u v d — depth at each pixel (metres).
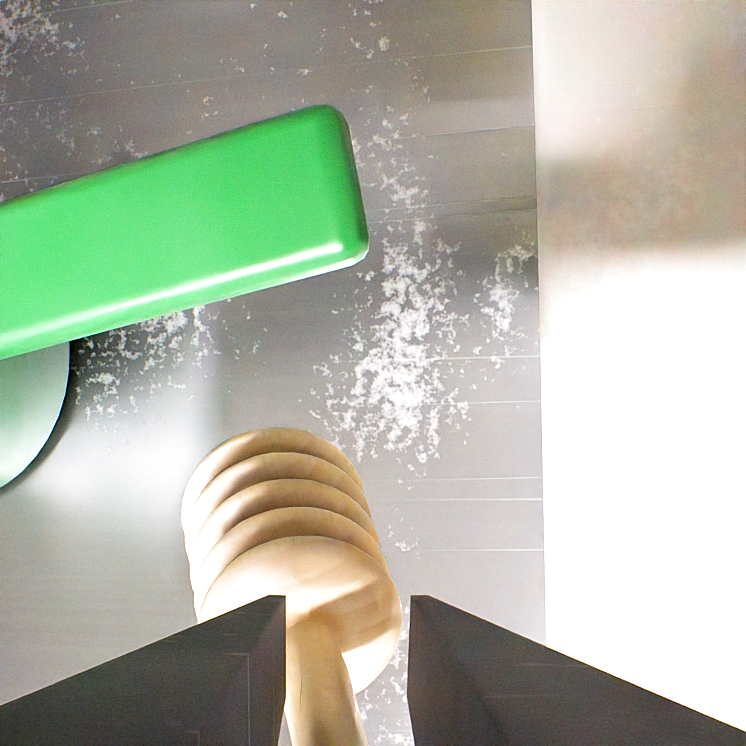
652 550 0.209
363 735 0.146
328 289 0.238
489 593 0.229
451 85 0.233
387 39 0.236
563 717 0.109
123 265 0.202
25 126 0.257
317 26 0.240
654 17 0.210
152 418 0.248
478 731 0.114
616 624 0.211
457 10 0.232
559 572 0.214
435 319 0.233
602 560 0.212
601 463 0.212
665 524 0.209
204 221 0.198
